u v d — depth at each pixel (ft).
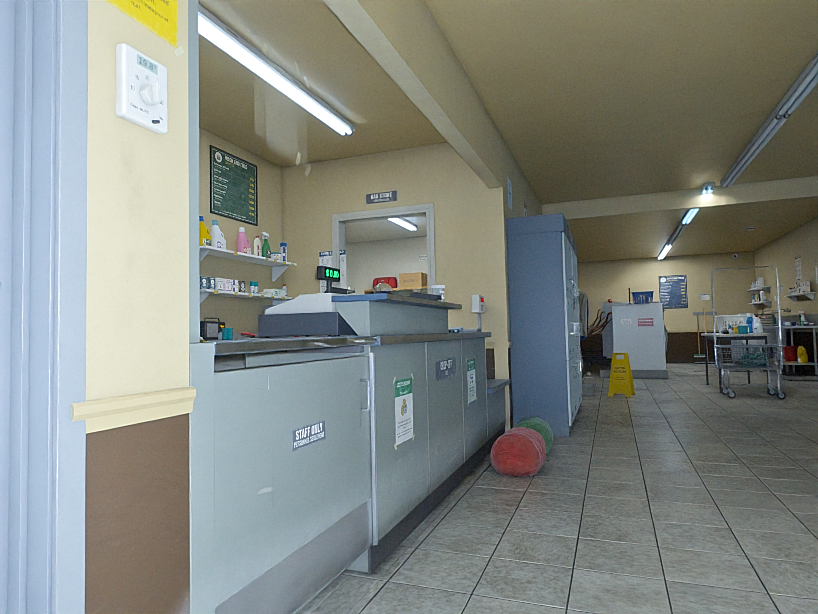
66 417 2.909
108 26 3.301
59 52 2.964
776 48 11.209
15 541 2.857
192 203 4.048
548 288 15.453
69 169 2.981
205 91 12.568
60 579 2.842
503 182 15.831
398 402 7.772
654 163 18.928
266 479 4.766
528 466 11.015
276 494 4.896
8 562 2.870
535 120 14.776
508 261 15.895
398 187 16.847
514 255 15.838
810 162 19.238
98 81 3.220
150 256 3.534
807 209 27.205
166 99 3.613
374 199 17.120
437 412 9.462
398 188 16.846
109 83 3.291
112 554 3.183
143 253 3.482
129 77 3.336
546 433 12.911
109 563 3.162
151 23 3.616
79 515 2.956
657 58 11.512
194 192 4.072
